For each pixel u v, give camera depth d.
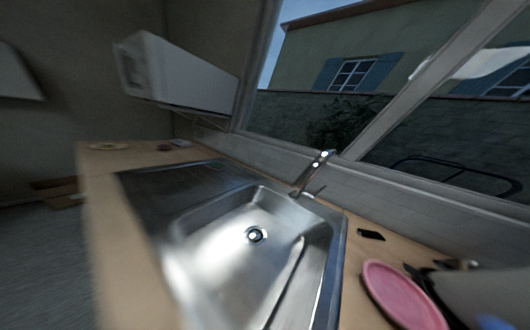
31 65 0.635
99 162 0.497
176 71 0.434
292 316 0.227
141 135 1.149
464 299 0.216
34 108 0.714
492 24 0.258
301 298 0.247
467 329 0.202
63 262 0.657
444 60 0.302
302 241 0.462
